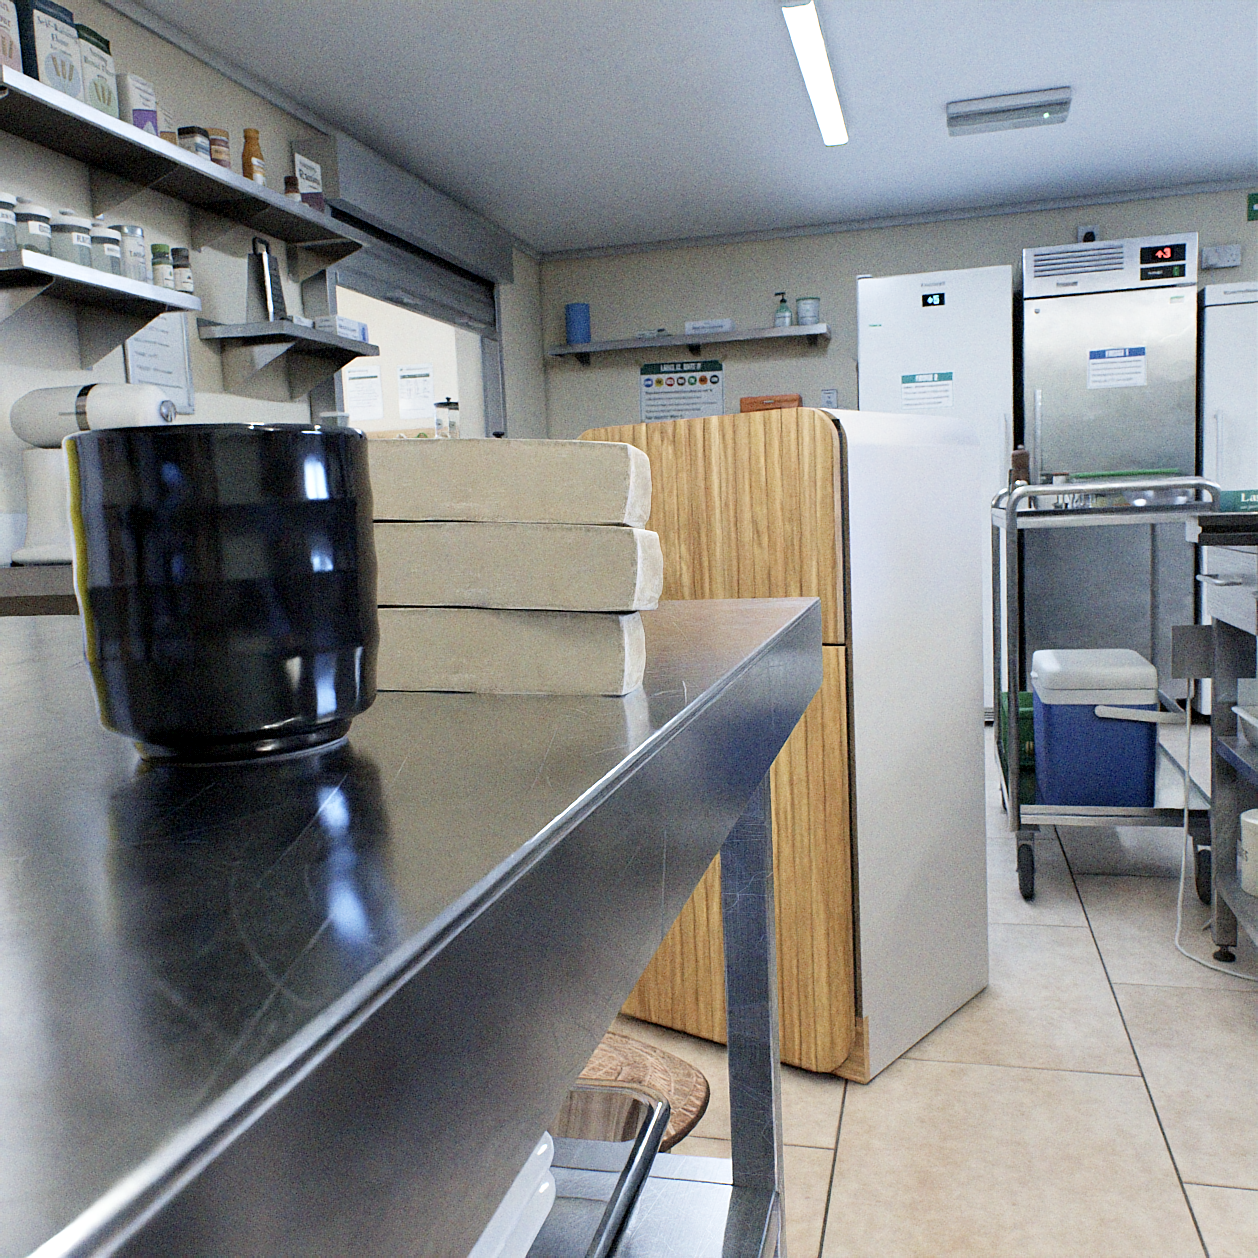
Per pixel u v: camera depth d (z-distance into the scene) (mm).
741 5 3095
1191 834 2794
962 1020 2228
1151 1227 1593
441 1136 179
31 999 158
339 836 232
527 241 5631
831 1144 1822
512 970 209
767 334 5435
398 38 3209
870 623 1962
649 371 5837
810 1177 1736
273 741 309
